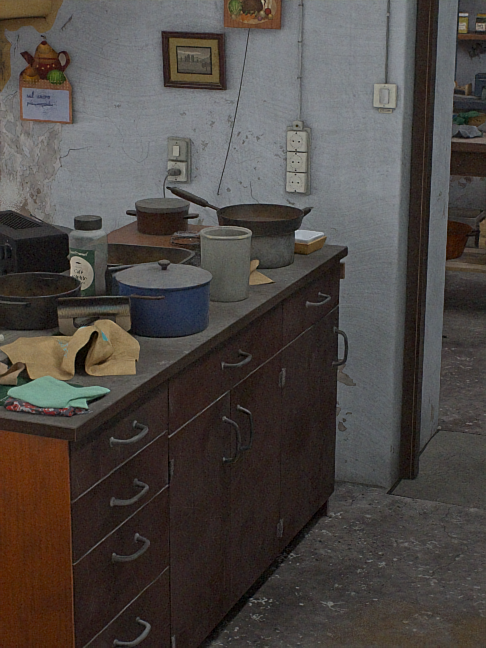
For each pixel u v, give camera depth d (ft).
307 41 14.669
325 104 14.770
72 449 9.218
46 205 16.310
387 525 14.684
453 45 16.112
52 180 16.196
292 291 12.686
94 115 15.788
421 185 14.973
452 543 14.283
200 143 15.410
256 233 12.972
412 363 15.526
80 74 15.723
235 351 11.737
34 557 9.486
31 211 16.404
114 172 15.879
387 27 14.285
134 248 13.067
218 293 11.987
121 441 9.709
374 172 14.760
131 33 15.374
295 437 13.438
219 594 12.012
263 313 12.257
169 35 15.111
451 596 13.162
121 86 15.580
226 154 15.327
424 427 16.843
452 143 21.302
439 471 16.139
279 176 15.164
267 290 12.407
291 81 14.845
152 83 15.443
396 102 14.482
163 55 15.205
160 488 10.611
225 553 12.038
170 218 13.971
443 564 13.811
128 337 10.661
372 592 13.229
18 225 14.262
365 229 14.958
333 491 14.795
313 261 13.452
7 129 16.247
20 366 9.904
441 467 16.262
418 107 14.771
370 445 15.570
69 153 16.028
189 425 10.998
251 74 14.991
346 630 12.525
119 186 15.901
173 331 10.980
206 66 15.093
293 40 14.722
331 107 14.753
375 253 14.984
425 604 13.006
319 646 12.248
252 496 12.507
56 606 9.523
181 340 10.940
